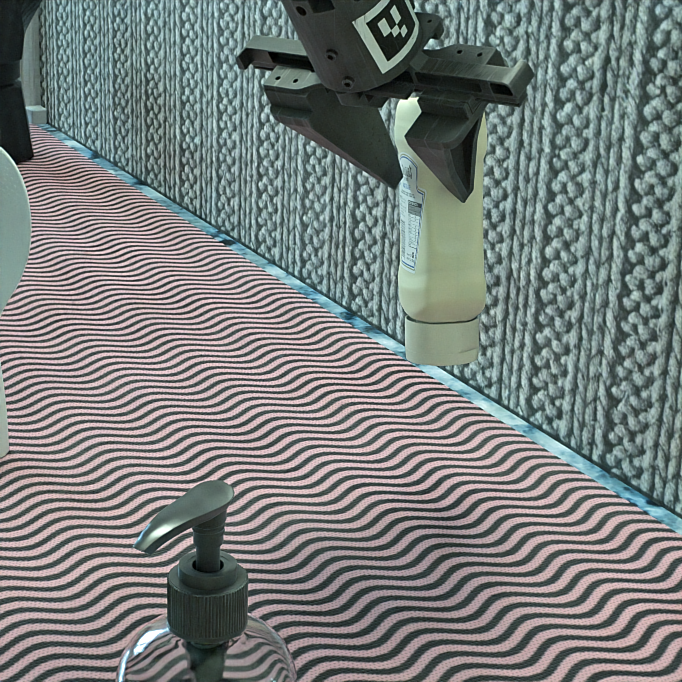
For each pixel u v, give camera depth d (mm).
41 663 803
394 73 788
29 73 1839
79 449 1037
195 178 1520
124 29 1614
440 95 791
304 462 1032
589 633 850
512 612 867
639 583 902
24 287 1322
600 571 913
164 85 1550
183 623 589
